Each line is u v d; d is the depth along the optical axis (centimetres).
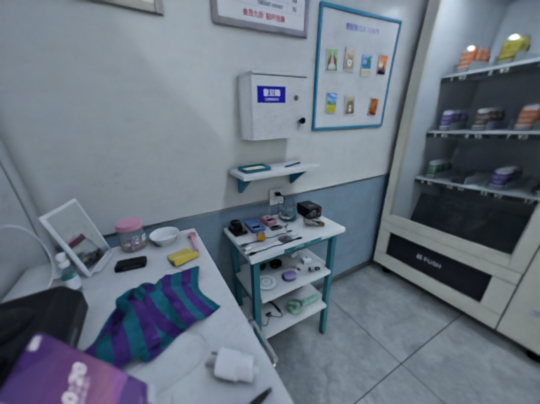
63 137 69.8
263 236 91.9
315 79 104.9
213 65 83.2
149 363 35.4
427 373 110.4
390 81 130.5
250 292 98.6
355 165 139.6
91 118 71.4
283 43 93.1
